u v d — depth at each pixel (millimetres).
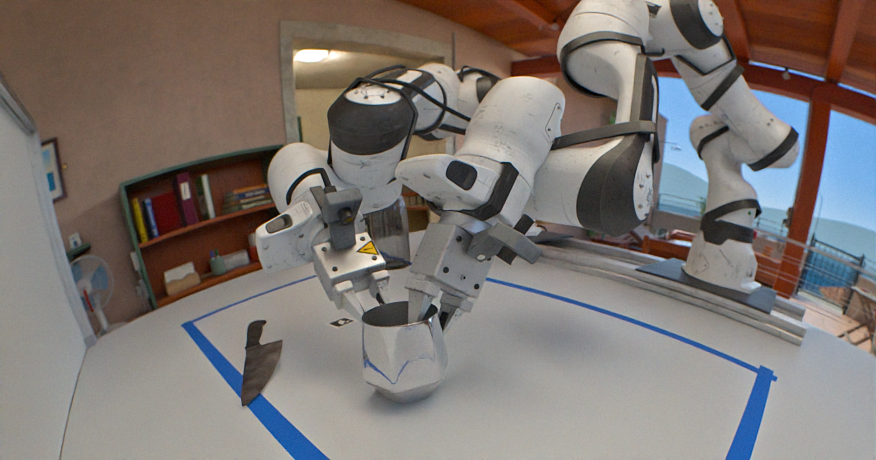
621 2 219
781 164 430
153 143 939
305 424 347
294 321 576
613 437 331
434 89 385
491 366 430
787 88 1130
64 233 828
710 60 317
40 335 337
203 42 749
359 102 277
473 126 274
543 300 625
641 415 359
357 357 455
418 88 315
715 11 203
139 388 431
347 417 355
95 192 853
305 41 1125
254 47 950
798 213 1643
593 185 297
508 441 326
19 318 260
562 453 314
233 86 1038
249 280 887
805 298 4740
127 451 318
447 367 428
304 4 915
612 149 283
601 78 286
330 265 343
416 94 338
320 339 506
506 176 276
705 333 548
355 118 286
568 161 306
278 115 1322
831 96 964
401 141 336
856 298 4090
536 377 411
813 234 4102
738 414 366
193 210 1163
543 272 788
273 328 558
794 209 1655
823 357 530
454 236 304
